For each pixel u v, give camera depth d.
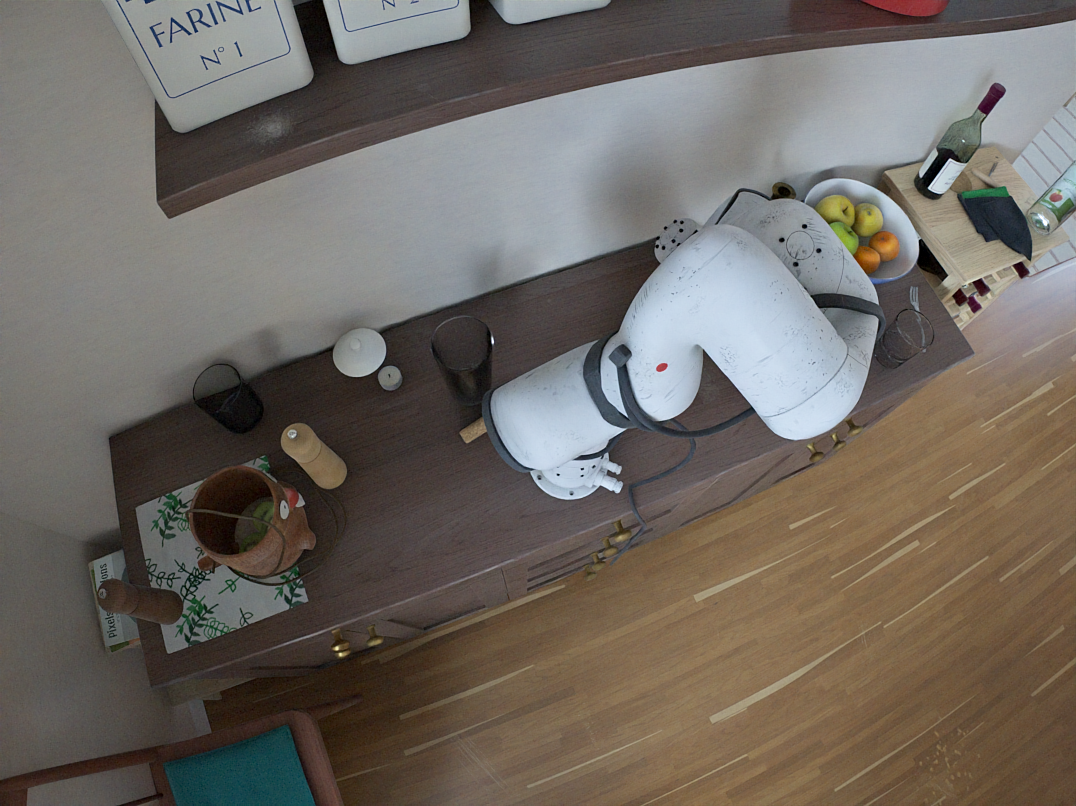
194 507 0.773
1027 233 1.116
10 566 0.992
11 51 0.404
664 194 1.017
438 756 1.513
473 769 1.501
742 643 1.633
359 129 0.423
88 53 0.439
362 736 1.528
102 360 0.809
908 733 1.512
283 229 0.757
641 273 1.092
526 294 1.071
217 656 0.825
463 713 1.560
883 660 1.602
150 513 0.907
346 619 0.854
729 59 0.489
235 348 0.932
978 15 0.530
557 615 1.667
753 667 1.606
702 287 0.387
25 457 0.913
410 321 1.071
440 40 0.455
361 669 1.600
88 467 1.034
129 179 0.581
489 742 1.530
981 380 1.970
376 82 0.442
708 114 0.866
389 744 1.522
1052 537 1.734
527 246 1.008
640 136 0.862
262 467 0.942
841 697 1.565
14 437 0.853
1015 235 1.112
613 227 1.052
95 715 1.070
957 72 0.953
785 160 1.049
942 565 1.710
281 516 0.781
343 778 1.480
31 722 0.880
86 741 1.003
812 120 0.963
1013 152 1.356
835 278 0.458
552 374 0.554
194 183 0.402
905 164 1.218
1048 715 1.503
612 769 1.503
